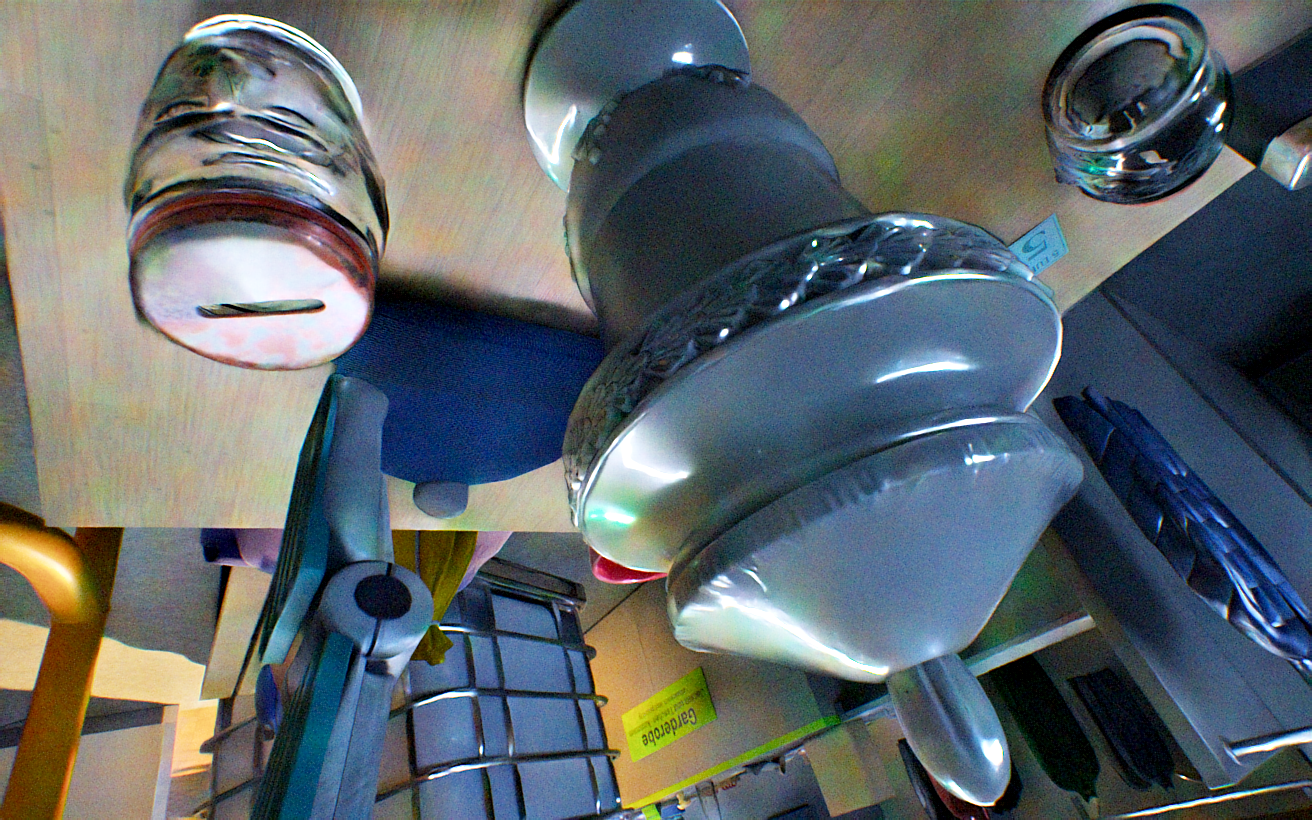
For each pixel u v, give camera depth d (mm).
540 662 2426
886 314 136
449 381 385
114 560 1388
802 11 289
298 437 424
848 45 309
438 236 331
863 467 129
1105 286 2142
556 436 476
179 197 173
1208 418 1883
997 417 140
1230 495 1827
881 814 4450
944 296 138
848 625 144
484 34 260
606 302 206
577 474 165
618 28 262
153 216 173
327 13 239
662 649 2988
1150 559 1957
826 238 138
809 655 155
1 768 2410
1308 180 385
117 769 2558
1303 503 1714
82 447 378
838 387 142
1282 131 377
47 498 404
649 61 269
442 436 433
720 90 210
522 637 2348
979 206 431
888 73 328
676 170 197
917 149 375
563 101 279
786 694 2370
